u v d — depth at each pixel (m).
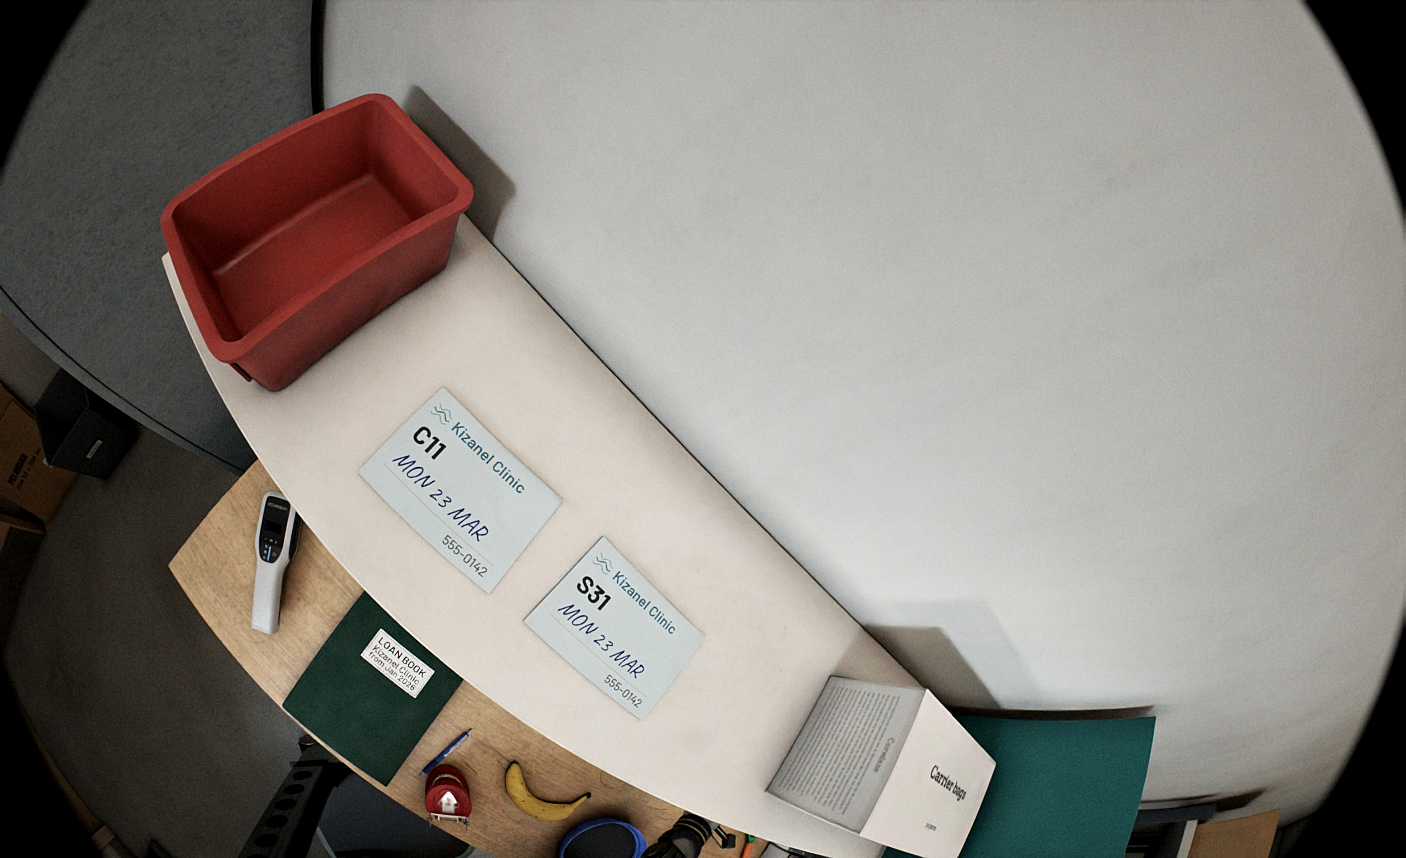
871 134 0.125
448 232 0.220
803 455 0.260
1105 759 0.200
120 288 0.158
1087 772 0.205
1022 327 0.137
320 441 0.191
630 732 0.235
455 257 0.268
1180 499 0.121
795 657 0.320
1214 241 0.066
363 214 0.230
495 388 0.261
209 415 0.424
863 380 0.200
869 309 0.174
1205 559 0.120
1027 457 0.169
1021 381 0.151
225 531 0.416
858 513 0.267
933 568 0.260
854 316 0.180
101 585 0.430
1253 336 0.067
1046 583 0.207
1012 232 0.119
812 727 0.295
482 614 0.216
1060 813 0.194
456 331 0.256
